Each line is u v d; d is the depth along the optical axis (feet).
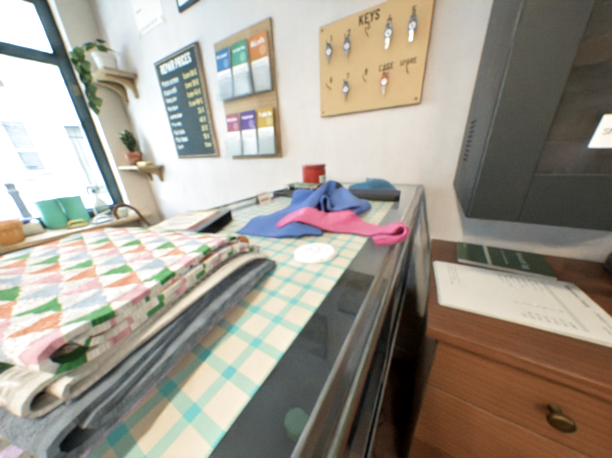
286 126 3.247
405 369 3.482
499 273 1.855
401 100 2.334
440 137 2.306
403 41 2.156
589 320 1.334
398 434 2.700
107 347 0.358
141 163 5.253
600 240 1.950
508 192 1.118
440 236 2.645
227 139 3.997
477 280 1.776
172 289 0.480
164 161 5.436
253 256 0.746
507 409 1.350
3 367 0.326
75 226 4.784
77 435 0.302
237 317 0.596
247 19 2.989
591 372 1.051
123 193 5.956
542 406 1.235
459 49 2.003
